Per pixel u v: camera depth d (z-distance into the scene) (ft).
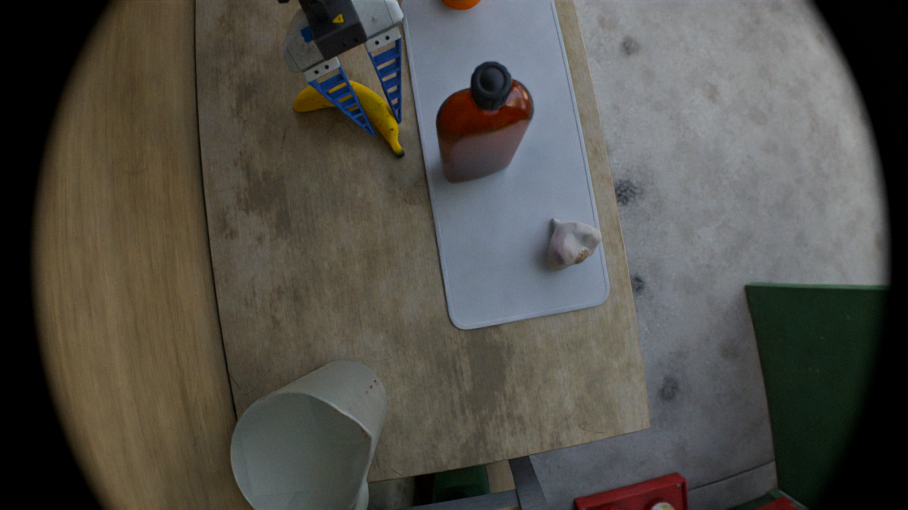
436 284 1.609
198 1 1.639
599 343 1.609
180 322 1.353
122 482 0.924
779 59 4.714
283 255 1.605
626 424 1.599
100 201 1.041
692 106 4.668
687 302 4.585
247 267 1.601
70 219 0.913
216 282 1.597
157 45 1.366
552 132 1.626
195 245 1.519
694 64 4.688
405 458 1.584
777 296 4.040
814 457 3.738
